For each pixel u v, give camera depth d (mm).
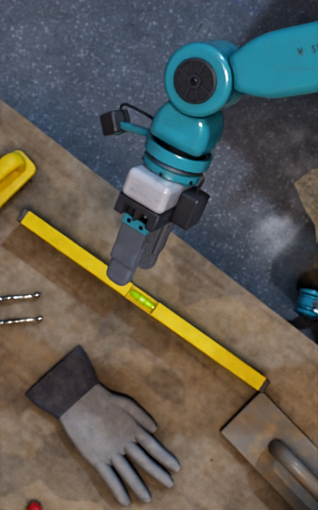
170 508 974
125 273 684
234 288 1017
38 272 1017
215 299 1015
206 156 658
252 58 562
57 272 1017
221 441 988
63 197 1032
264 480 981
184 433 988
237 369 950
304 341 1008
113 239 1025
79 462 981
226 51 586
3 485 976
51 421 988
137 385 997
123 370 999
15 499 973
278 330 1010
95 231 1026
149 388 996
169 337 1006
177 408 993
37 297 1012
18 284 1014
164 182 625
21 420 988
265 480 981
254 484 980
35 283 1015
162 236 713
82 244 1023
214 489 979
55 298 1012
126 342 1005
